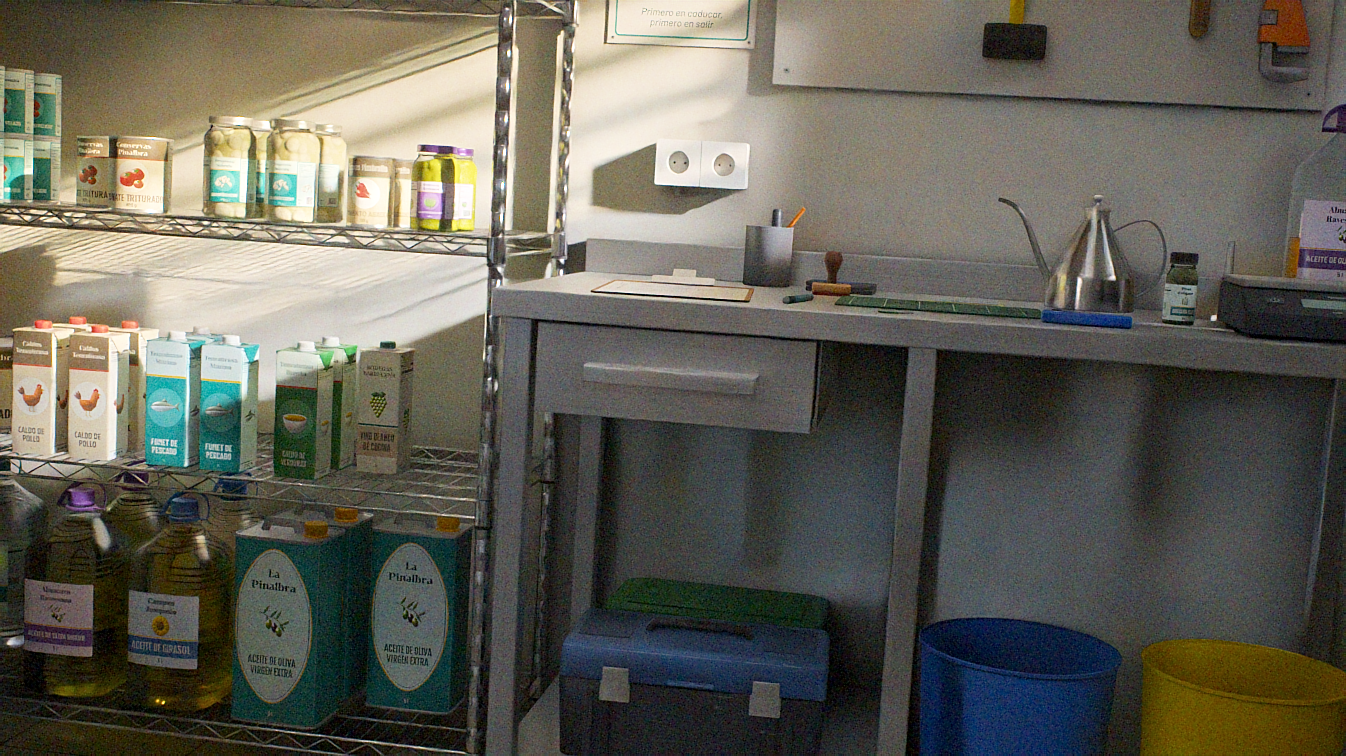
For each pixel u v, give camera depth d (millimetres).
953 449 2712
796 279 2706
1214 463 2639
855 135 2681
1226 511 2644
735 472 2782
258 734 2922
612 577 2842
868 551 2756
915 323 2082
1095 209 2487
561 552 2854
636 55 2730
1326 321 2050
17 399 2545
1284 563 2638
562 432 2829
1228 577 2655
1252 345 2012
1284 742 2178
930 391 2114
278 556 2482
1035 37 2534
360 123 2829
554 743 2397
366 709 2947
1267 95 2543
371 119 2825
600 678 2320
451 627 2597
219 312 2917
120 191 2475
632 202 2760
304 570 2476
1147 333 2041
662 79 2727
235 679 2524
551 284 2329
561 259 2759
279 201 2428
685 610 2558
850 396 2732
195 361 2516
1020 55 2552
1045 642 2491
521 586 2257
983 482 2709
